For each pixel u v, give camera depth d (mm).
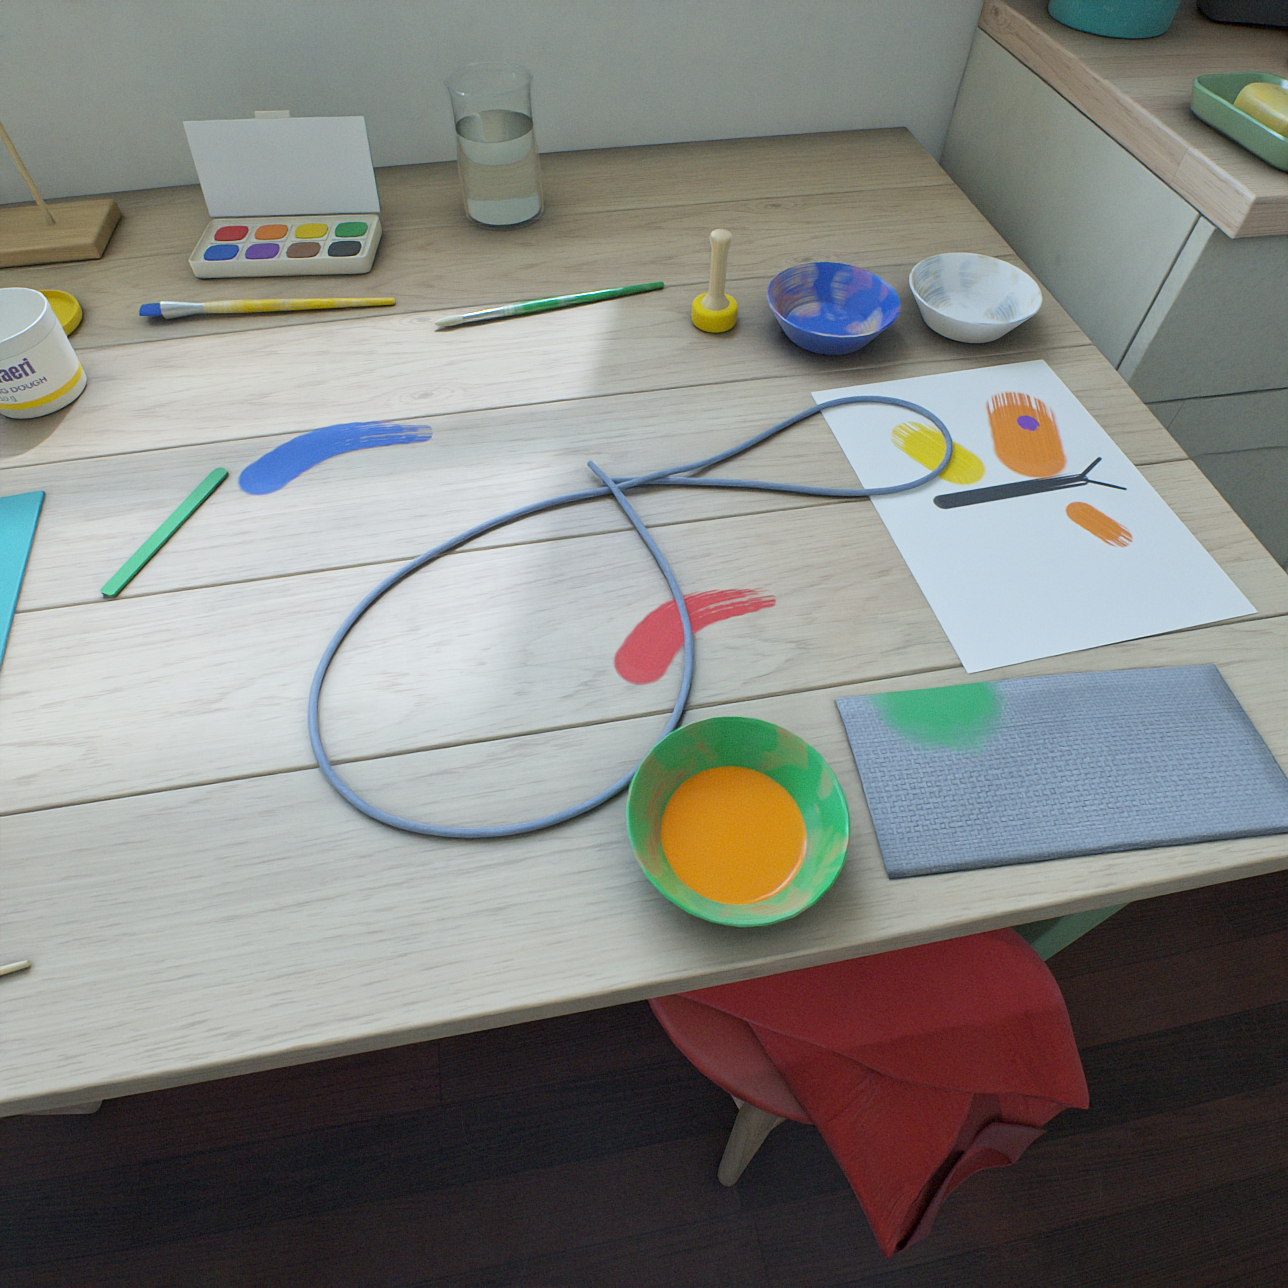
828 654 458
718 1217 908
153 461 549
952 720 429
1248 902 1119
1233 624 472
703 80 799
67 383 576
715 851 384
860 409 583
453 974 356
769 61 795
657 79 791
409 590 483
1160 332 637
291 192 703
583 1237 897
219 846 390
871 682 447
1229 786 408
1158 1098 978
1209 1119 964
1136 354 660
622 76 783
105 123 733
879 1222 529
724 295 628
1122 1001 1043
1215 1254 886
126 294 670
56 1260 876
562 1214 909
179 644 460
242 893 377
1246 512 869
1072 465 550
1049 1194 921
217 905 373
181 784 409
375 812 396
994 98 789
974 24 800
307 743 423
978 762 415
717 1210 912
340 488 534
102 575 490
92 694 440
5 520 513
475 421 574
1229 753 419
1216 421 732
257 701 438
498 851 390
